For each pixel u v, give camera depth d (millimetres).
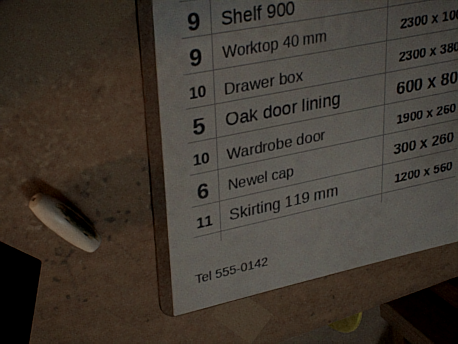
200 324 569
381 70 555
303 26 522
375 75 554
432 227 614
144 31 485
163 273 541
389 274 620
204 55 502
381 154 576
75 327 532
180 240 536
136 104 500
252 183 544
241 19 504
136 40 488
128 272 534
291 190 557
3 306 110
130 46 488
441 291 1694
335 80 543
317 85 539
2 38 459
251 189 545
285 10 514
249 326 585
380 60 552
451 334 1662
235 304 574
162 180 520
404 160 586
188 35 494
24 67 468
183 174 522
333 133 556
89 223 513
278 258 571
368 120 563
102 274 528
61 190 499
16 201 491
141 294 543
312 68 534
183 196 527
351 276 607
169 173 518
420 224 609
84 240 498
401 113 572
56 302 521
